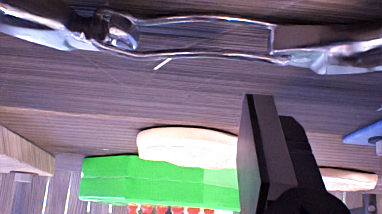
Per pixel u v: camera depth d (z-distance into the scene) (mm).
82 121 232
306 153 91
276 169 79
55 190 2725
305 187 74
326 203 68
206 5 99
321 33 97
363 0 92
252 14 101
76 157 382
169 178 328
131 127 238
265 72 139
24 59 143
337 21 102
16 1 89
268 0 95
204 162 274
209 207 332
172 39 119
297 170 86
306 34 98
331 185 360
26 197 2701
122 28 98
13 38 126
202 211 405
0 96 192
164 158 269
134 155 330
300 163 88
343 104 168
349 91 152
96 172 351
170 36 117
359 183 340
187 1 98
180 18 101
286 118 104
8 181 2015
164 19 103
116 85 164
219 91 162
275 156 83
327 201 69
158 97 176
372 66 97
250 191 87
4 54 139
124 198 321
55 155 379
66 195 2721
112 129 247
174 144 222
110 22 97
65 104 198
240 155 108
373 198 984
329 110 177
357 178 336
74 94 180
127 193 322
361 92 152
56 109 209
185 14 101
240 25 107
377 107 168
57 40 99
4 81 169
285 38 98
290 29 99
